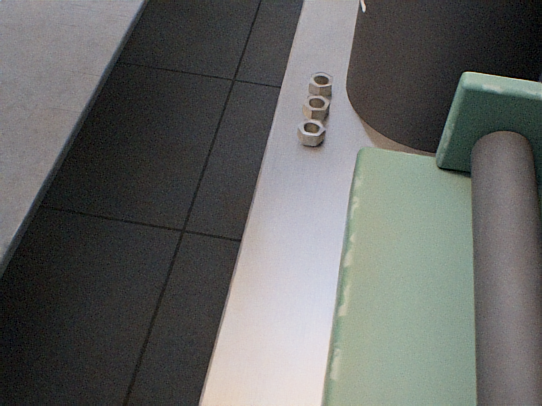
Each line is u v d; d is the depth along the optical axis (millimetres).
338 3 681
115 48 714
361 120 570
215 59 1095
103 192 898
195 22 1158
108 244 844
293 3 1212
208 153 957
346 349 361
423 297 385
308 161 535
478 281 359
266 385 410
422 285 391
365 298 382
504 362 316
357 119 570
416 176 447
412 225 419
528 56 491
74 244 841
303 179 522
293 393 408
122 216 874
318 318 442
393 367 356
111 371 734
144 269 823
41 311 777
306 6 675
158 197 898
